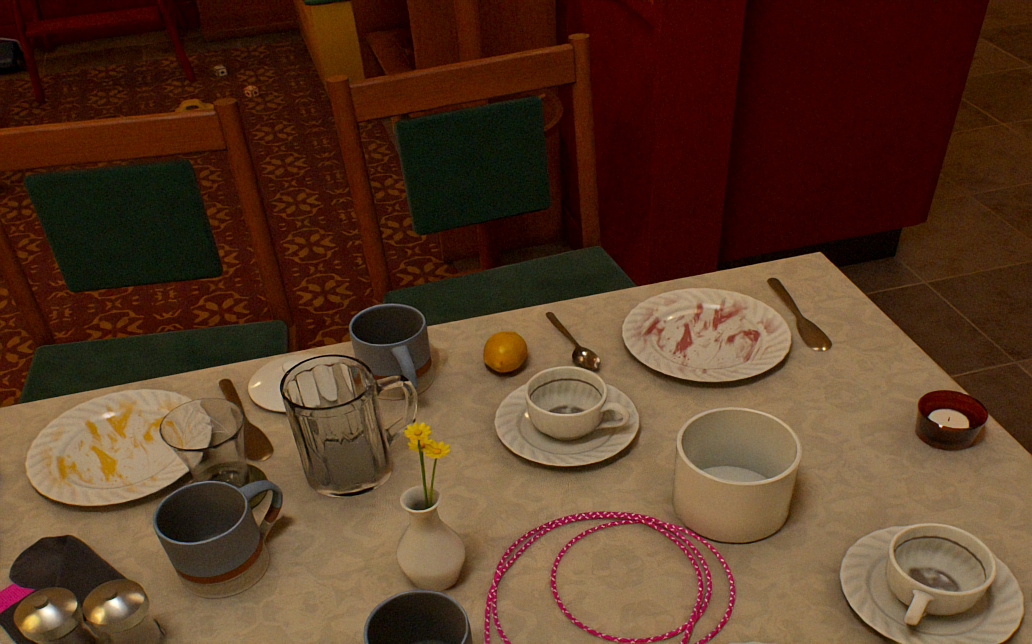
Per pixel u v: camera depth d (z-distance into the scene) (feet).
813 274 4.478
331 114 11.075
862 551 3.213
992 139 9.984
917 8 6.878
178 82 11.917
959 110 10.489
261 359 4.188
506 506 3.499
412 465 3.673
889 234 8.312
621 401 3.808
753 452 3.482
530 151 5.782
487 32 7.391
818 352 4.063
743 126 7.177
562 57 5.525
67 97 11.729
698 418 3.346
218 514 3.351
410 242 9.010
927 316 7.861
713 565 3.263
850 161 7.657
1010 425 6.898
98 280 5.555
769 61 6.863
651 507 3.466
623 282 5.930
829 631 3.052
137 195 5.279
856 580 3.134
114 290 8.635
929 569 3.158
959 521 3.358
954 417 3.644
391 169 10.058
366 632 2.770
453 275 8.469
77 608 2.950
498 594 3.213
